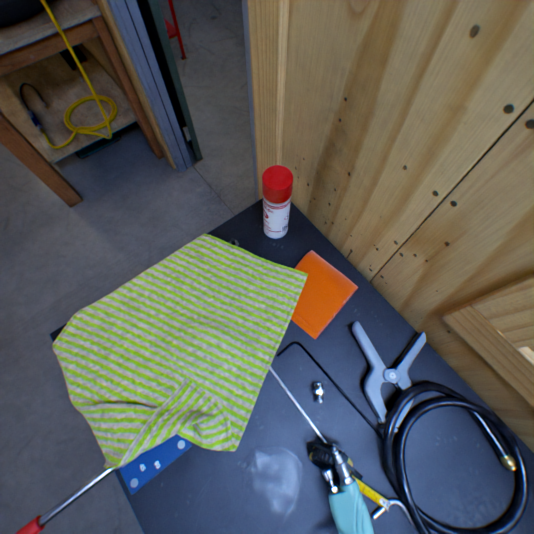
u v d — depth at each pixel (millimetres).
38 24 1199
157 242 1822
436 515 553
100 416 596
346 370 654
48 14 1225
